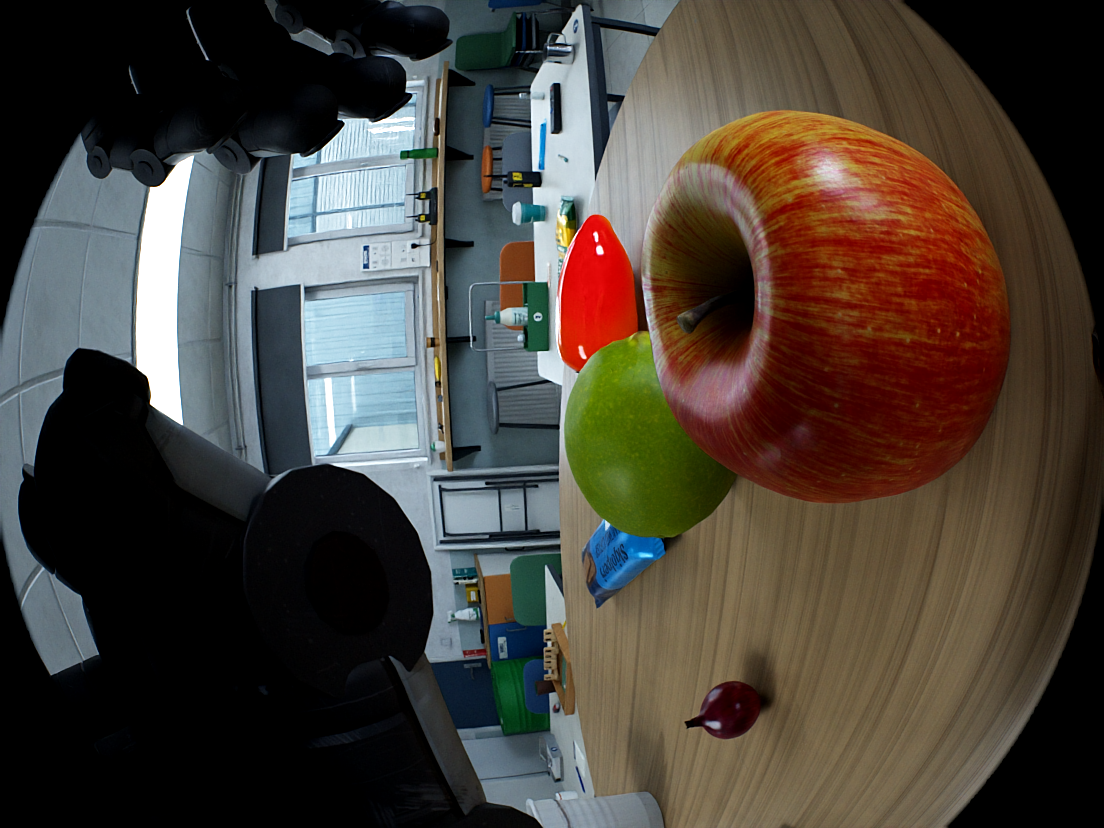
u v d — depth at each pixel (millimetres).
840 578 134
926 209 52
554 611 2087
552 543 4042
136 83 73
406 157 3235
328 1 123
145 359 2031
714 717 163
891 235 52
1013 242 59
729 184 69
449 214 3555
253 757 64
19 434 773
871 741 106
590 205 331
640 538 255
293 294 3381
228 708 63
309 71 133
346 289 3592
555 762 2165
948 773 64
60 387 1160
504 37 3177
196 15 72
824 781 123
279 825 53
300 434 3585
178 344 2519
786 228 59
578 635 445
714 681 210
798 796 135
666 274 97
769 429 70
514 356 3764
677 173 85
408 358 3797
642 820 255
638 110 237
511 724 3322
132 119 76
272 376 3457
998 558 73
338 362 3716
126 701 71
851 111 100
